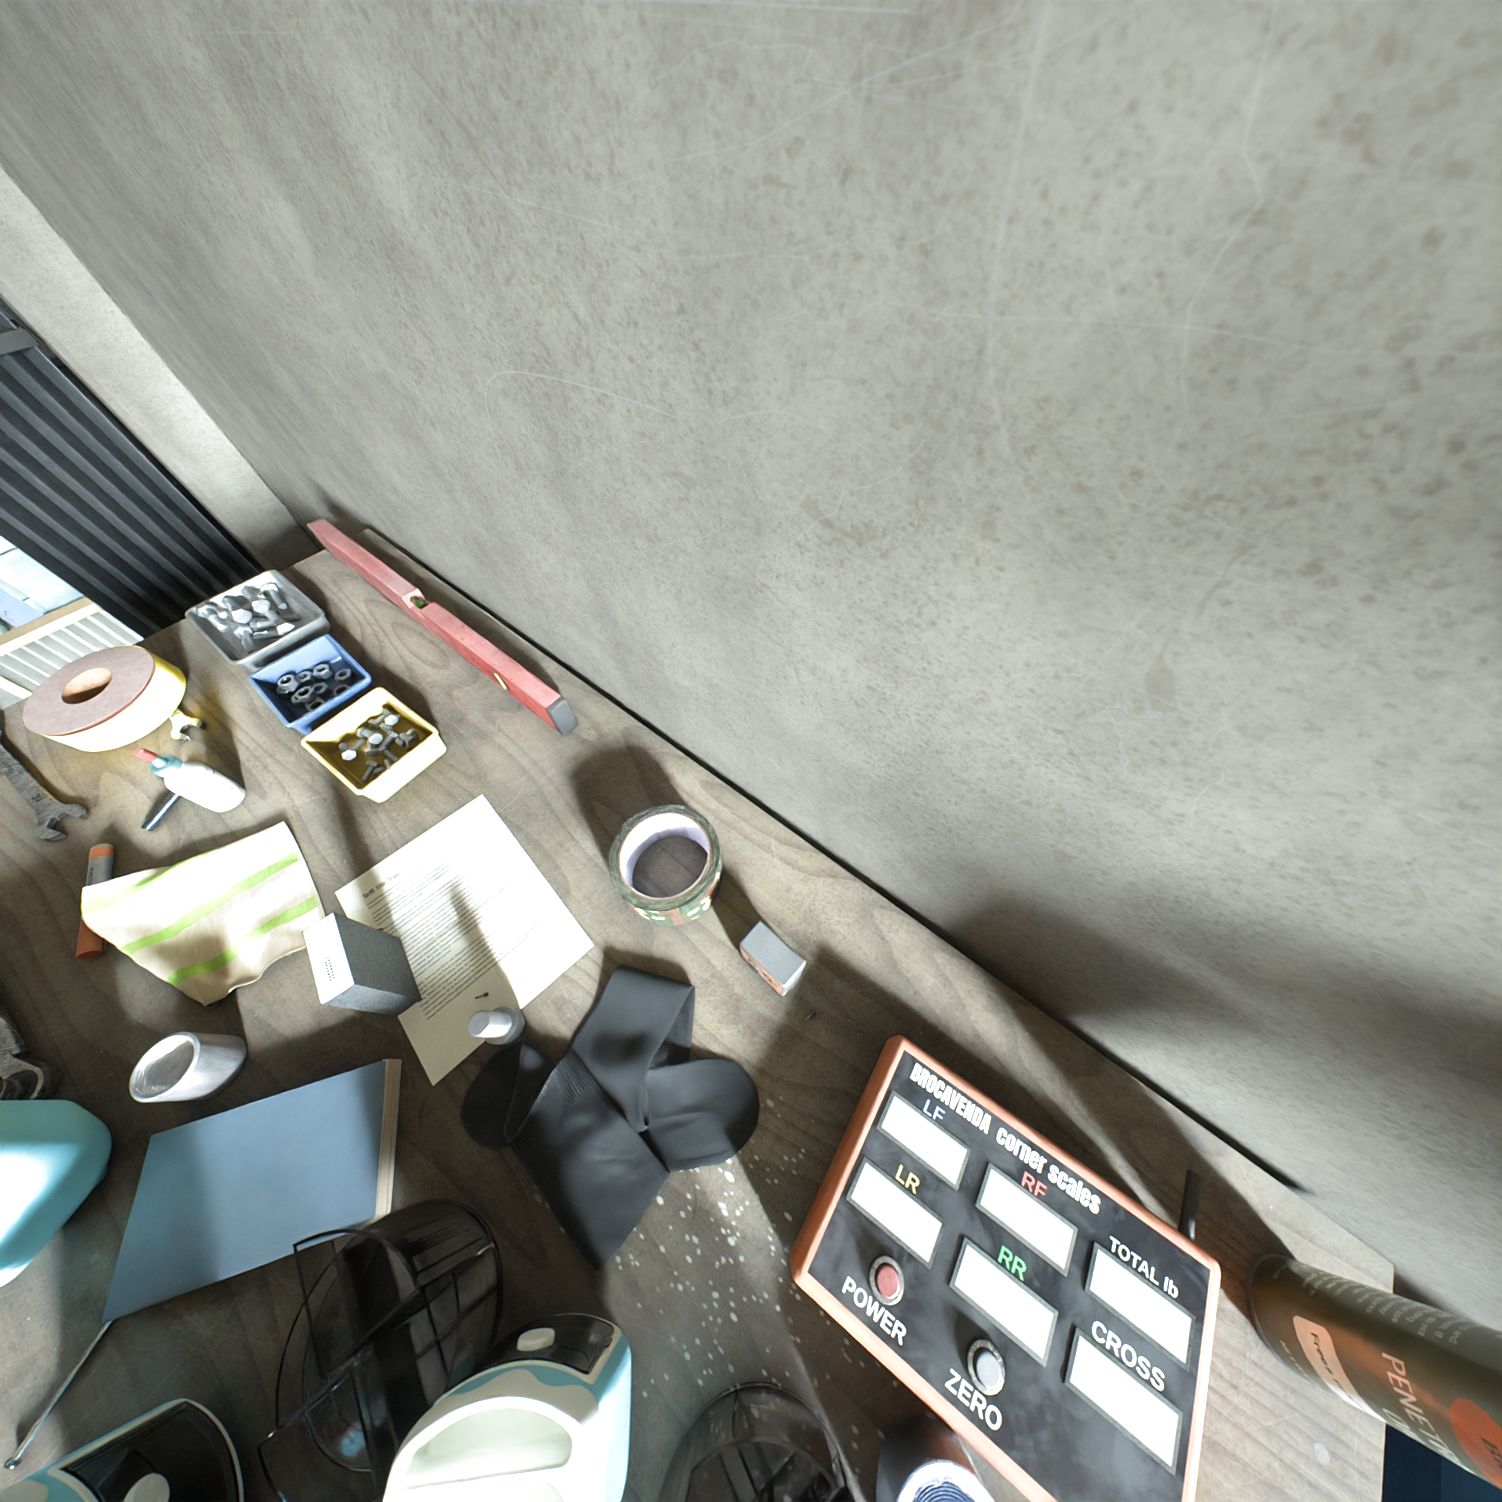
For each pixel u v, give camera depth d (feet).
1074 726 0.895
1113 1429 1.059
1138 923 1.135
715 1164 1.398
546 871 1.851
